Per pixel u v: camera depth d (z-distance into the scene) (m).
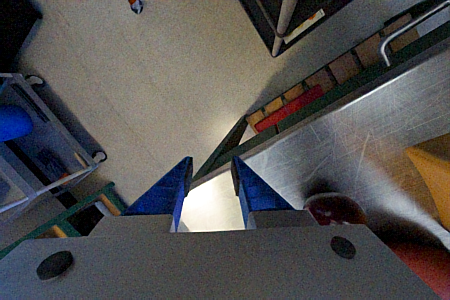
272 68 0.936
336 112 0.185
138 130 1.230
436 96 0.164
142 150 1.278
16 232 1.226
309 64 0.896
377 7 0.775
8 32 1.018
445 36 0.203
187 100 1.088
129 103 1.175
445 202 0.180
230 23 0.908
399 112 0.174
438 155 0.156
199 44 0.970
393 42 0.680
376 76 0.227
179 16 0.945
